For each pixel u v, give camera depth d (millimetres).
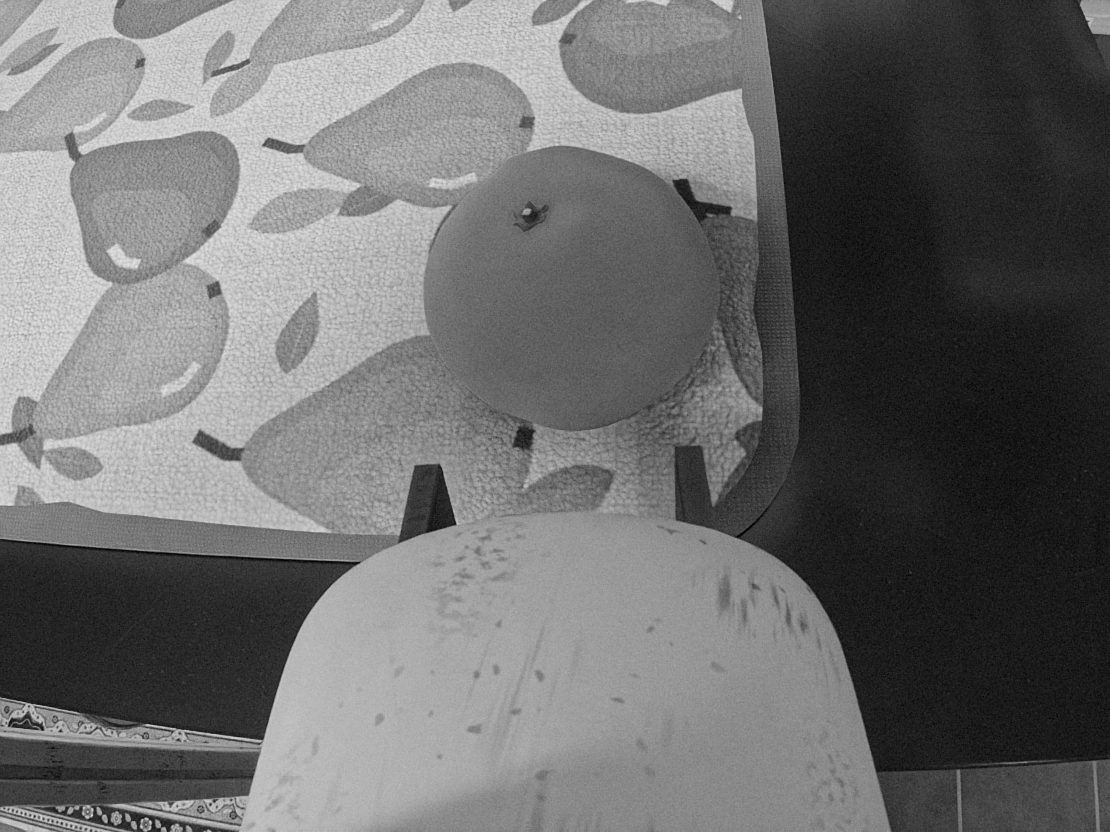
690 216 184
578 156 187
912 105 245
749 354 213
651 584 89
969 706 176
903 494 198
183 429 223
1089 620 180
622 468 204
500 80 260
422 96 261
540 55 262
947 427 203
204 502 214
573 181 181
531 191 184
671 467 202
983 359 209
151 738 1064
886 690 180
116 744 490
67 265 253
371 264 236
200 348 233
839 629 187
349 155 254
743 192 233
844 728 83
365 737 78
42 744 414
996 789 925
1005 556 189
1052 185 228
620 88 253
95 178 267
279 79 273
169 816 1018
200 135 269
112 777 487
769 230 227
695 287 176
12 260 258
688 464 124
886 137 241
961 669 180
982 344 211
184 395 227
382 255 237
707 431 205
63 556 218
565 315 168
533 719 75
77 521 217
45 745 416
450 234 188
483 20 273
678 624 85
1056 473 195
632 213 174
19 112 290
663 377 180
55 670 205
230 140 265
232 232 248
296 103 268
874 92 249
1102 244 218
